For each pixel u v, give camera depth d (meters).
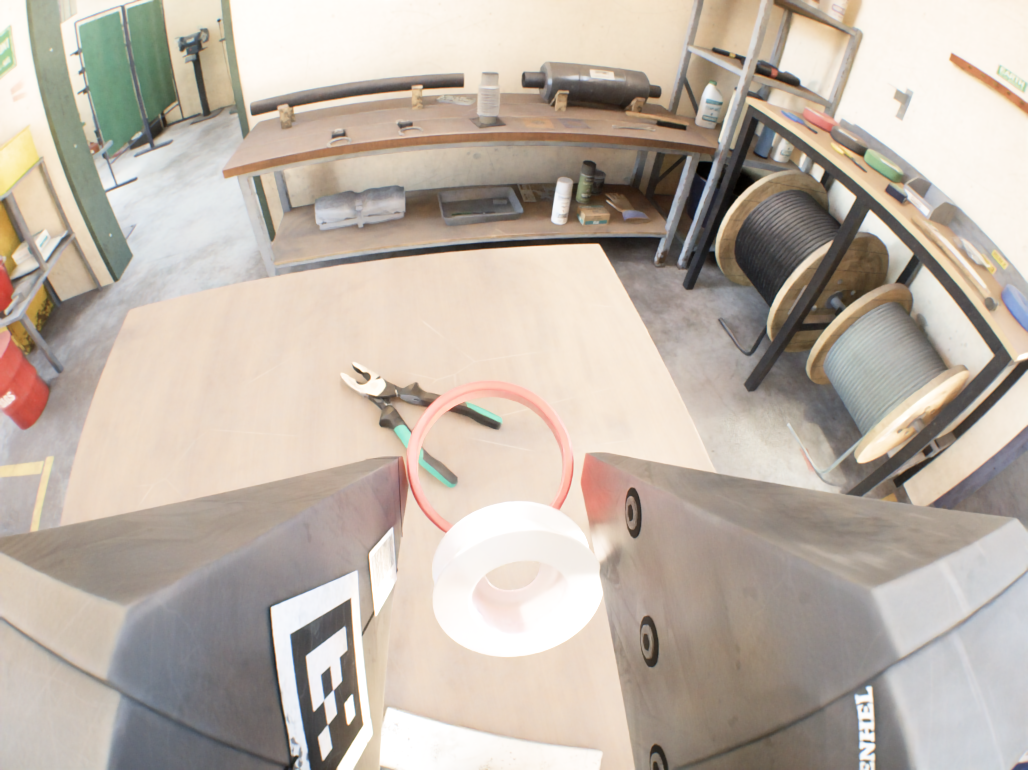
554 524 0.099
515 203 1.839
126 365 0.500
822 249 1.197
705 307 1.886
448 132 1.300
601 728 0.320
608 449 0.498
